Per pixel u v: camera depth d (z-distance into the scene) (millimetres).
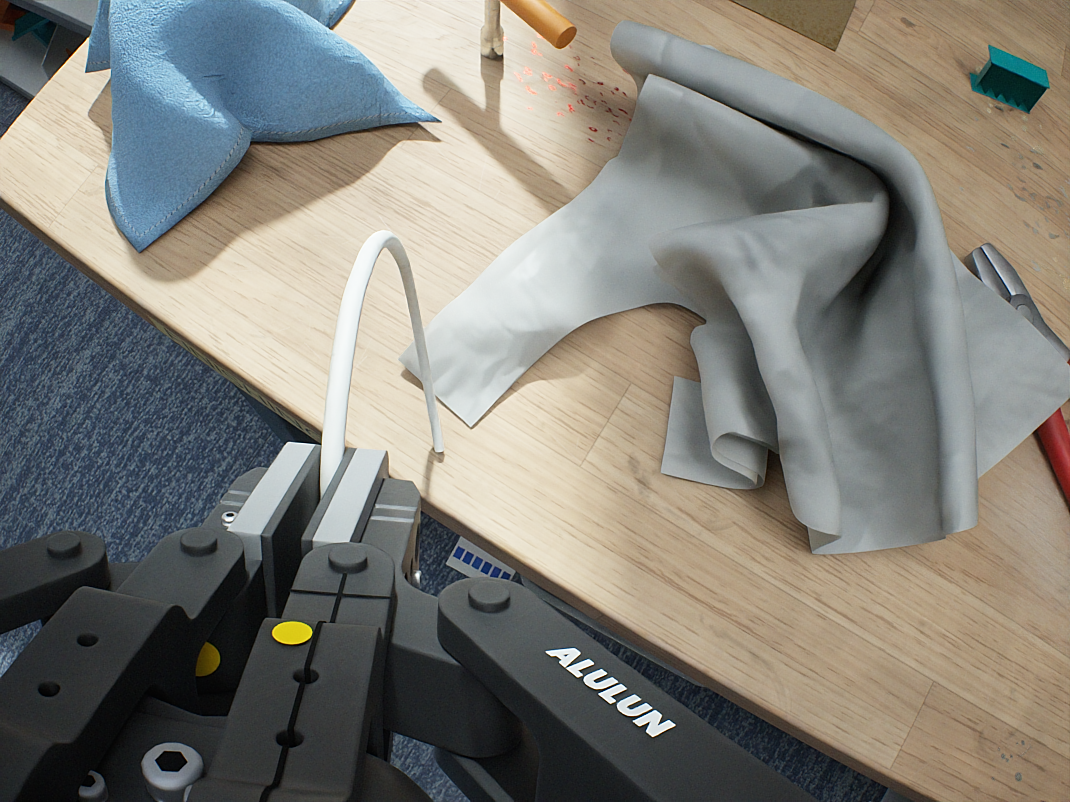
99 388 1218
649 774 73
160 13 313
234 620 104
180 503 1172
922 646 328
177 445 1198
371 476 133
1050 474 354
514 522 336
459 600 99
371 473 134
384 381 351
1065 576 339
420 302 363
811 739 328
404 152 386
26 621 88
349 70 357
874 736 315
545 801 85
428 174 383
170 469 1186
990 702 320
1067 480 342
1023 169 408
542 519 337
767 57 417
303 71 352
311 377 350
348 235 371
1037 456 356
